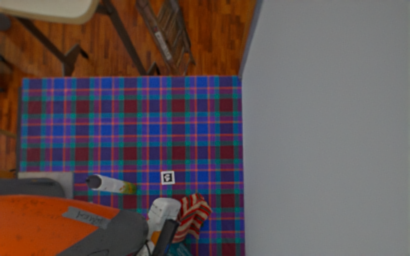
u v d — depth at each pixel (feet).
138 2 2.706
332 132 0.572
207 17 4.721
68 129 2.007
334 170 0.565
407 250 0.361
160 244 0.845
